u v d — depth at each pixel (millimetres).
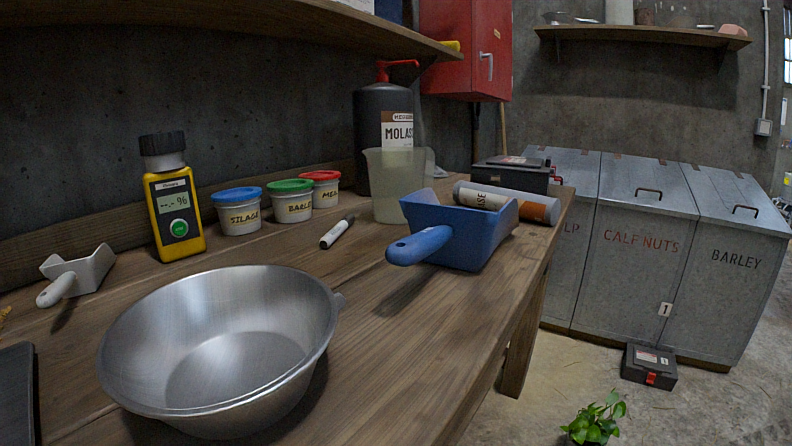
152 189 368
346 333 277
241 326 266
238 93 607
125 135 432
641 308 1210
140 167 467
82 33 321
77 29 312
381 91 695
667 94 1371
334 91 838
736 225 883
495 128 2027
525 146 1955
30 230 310
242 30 555
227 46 556
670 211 1041
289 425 178
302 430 175
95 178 400
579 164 1512
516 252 449
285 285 268
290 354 241
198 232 432
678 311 1107
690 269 1045
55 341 209
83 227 379
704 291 1022
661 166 1358
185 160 541
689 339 1091
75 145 361
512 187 725
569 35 1516
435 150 1381
